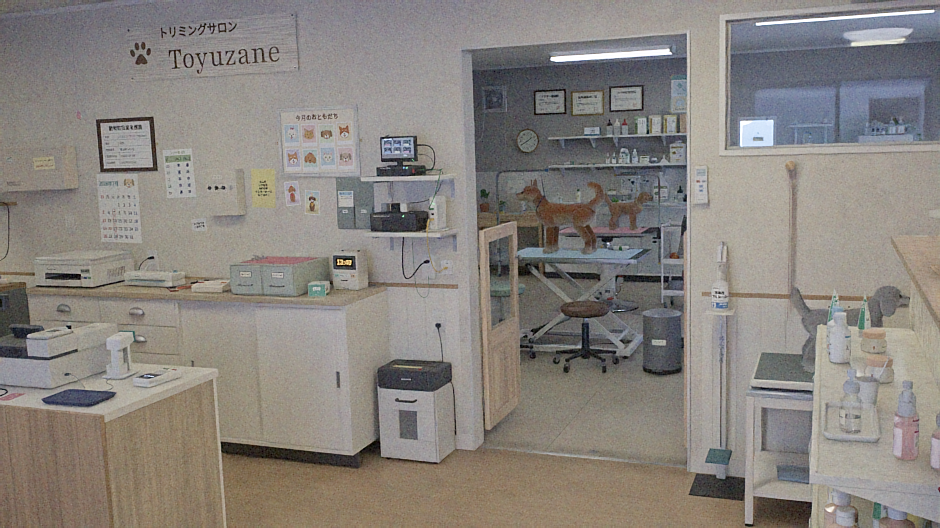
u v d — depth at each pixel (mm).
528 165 10639
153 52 5054
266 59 4798
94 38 5206
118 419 2949
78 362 3311
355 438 4450
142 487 3059
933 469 1390
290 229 4906
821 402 1749
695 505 3897
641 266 9786
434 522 3813
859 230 3875
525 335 7301
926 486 1333
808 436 4068
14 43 5426
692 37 4014
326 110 4719
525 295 9238
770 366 3782
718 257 4036
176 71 5016
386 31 4542
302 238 4886
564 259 6523
